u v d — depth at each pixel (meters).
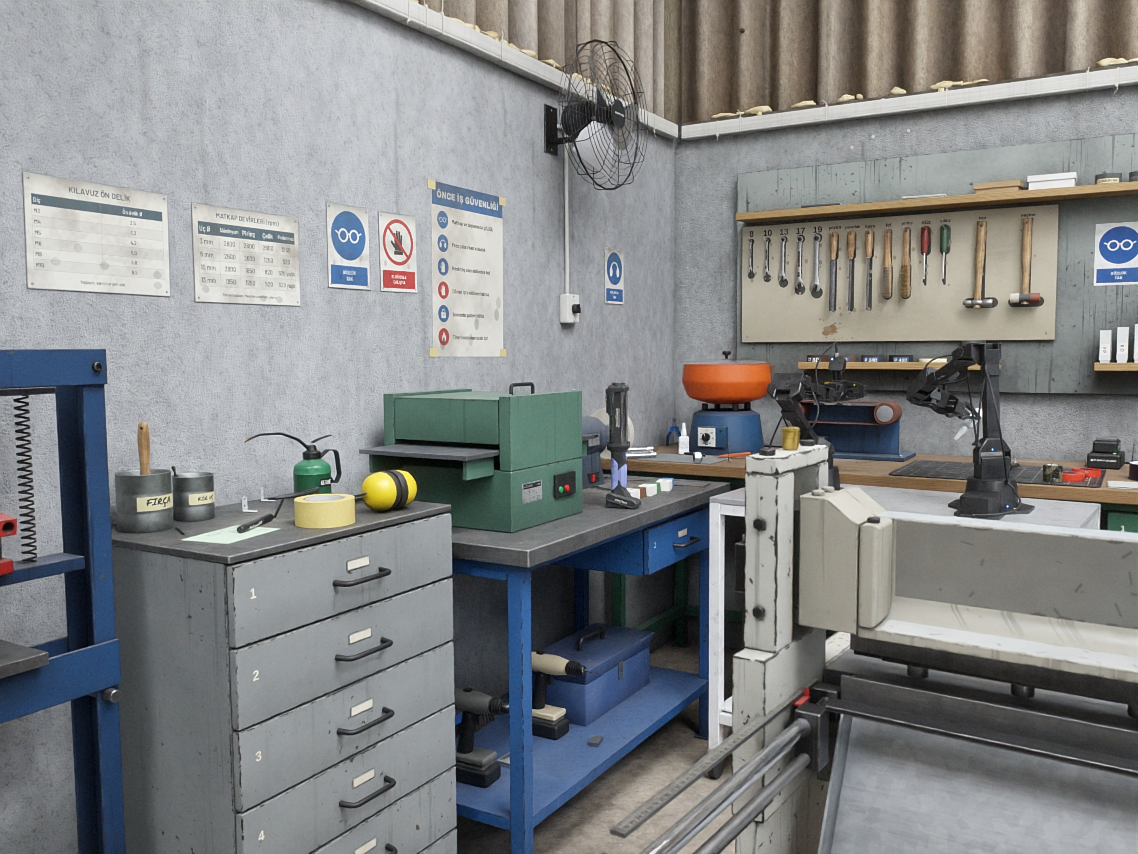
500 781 2.443
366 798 1.880
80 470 1.678
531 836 2.254
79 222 1.843
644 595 4.017
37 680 1.543
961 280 3.525
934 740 1.104
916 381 2.894
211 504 1.980
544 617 3.345
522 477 2.349
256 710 1.680
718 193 4.033
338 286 2.437
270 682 1.705
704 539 3.078
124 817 1.832
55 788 1.843
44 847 1.829
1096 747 0.955
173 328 2.032
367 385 2.544
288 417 2.313
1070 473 2.962
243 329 2.189
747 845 1.072
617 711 2.905
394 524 2.005
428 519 2.069
